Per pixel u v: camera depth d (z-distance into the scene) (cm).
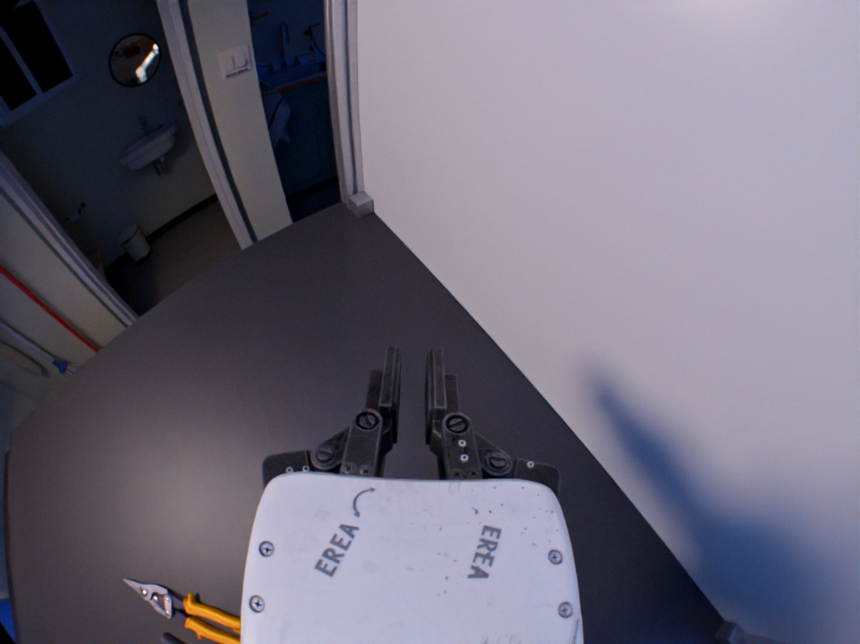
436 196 41.5
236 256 53.7
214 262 165.9
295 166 173.3
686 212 16.1
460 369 45.8
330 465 10.3
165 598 18.9
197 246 172.7
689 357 20.9
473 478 10.0
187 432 35.3
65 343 71.8
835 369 8.5
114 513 24.2
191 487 31.1
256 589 5.1
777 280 11.6
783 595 11.6
